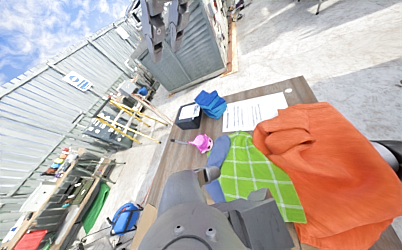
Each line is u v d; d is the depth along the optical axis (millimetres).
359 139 193
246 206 74
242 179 272
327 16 1310
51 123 2063
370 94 747
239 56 1943
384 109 676
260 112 354
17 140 1752
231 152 319
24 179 1745
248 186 257
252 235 64
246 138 323
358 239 152
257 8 2631
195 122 454
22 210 1256
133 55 1968
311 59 1130
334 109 240
